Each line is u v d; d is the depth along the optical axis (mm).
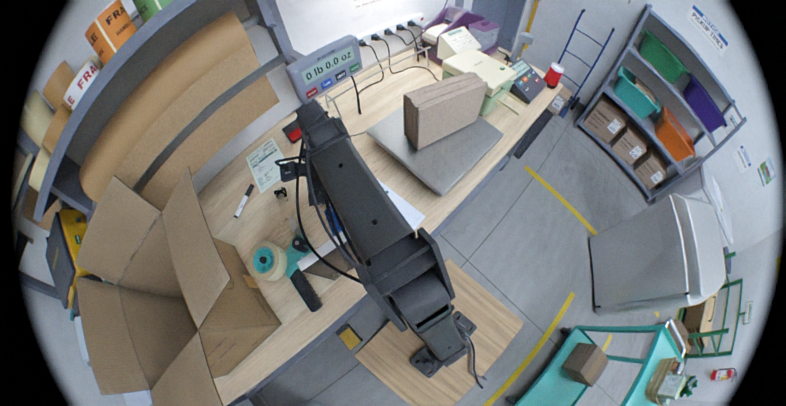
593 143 1854
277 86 721
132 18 130
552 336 1180
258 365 468
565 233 1484
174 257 294
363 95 868
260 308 490
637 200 1552
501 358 1163
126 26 109
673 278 548
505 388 1065
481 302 550
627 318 1114
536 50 1995
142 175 325
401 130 693
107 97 216
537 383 936
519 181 1686
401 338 522
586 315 1202
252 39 515
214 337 289
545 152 1802
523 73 838
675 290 512
